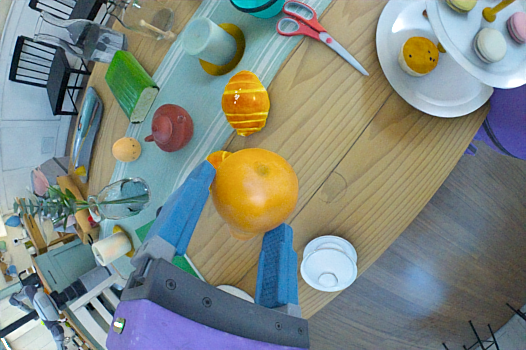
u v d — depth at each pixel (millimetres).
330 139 389
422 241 1101
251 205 128
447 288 1082
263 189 135
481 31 208
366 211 384
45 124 969
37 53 675
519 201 1059
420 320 1087
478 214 1080
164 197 410
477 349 1009
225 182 131
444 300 1080
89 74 1048
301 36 392
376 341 1104
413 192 379
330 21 391
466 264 1077
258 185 135
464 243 1082
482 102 355
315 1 391
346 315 1121
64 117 1209
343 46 389
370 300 1114
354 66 381
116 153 342
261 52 397
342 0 390
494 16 215
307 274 327
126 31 425
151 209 413
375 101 385
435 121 377
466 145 373
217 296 68
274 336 72
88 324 278
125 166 419
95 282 778
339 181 387
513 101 300
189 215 95
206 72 404
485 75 215
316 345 1131
